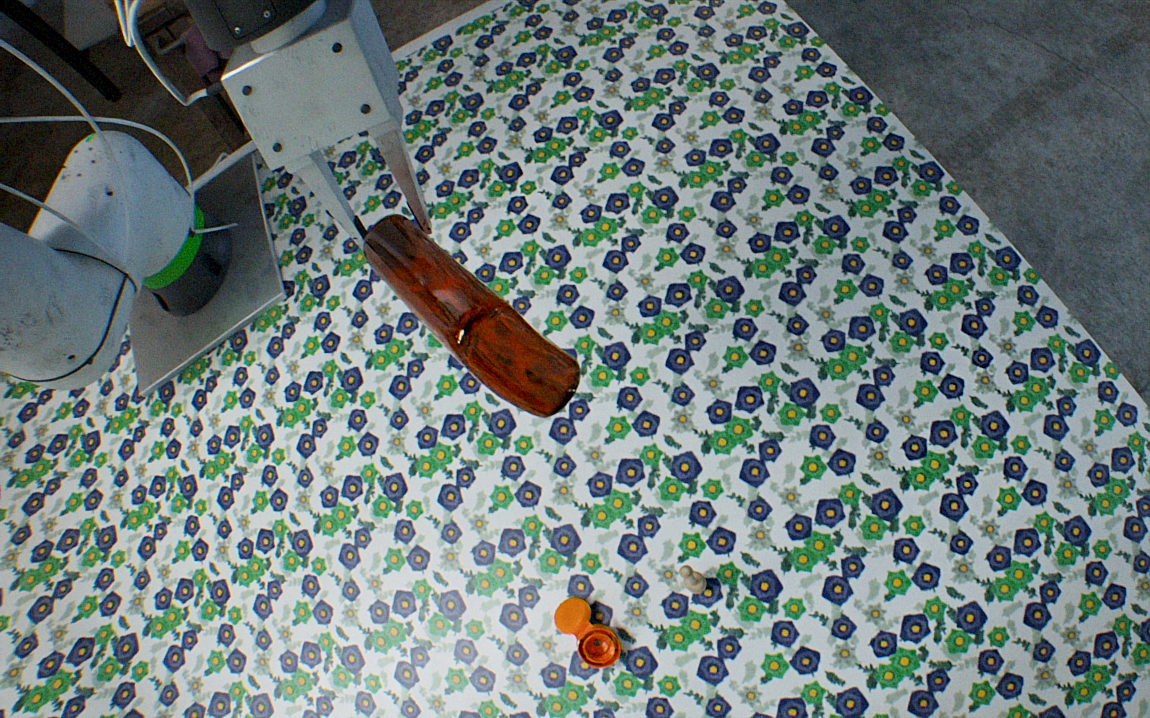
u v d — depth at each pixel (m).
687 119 0.989
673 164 0.955
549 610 0.703
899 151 0.976
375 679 0.647
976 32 2.282
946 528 0.759
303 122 0.387
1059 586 0.730
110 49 2.263
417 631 0.679
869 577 0.734
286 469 0.746
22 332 0.508
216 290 0.829
